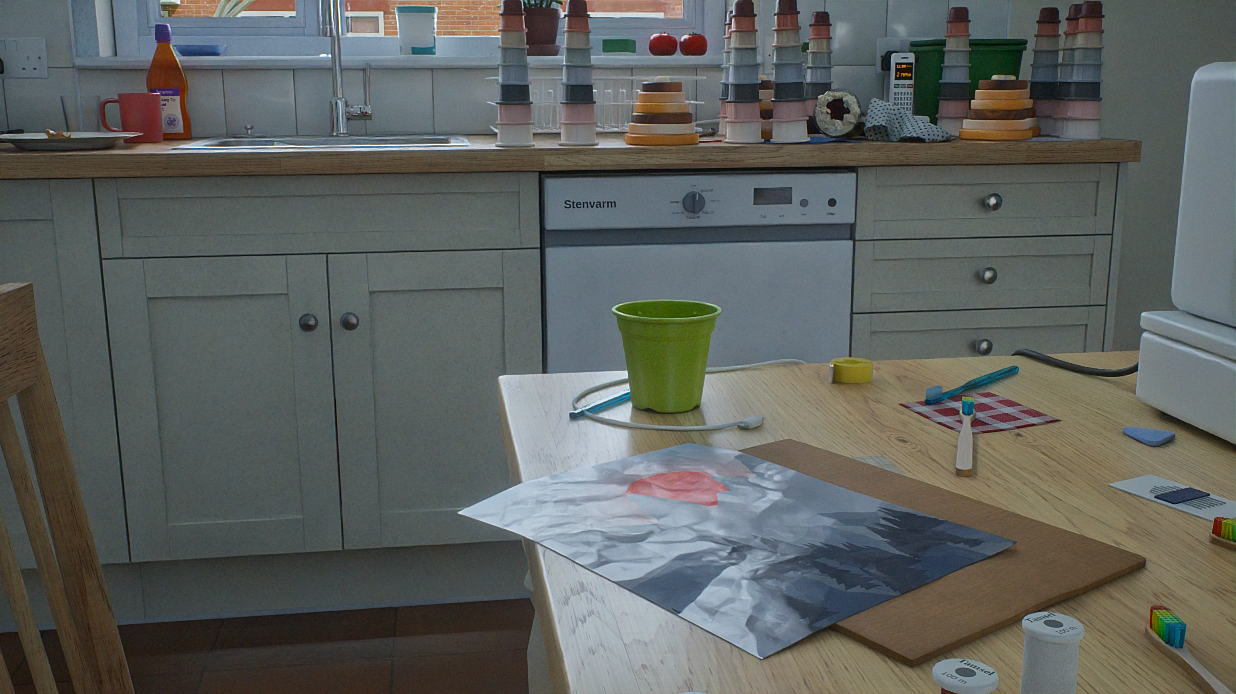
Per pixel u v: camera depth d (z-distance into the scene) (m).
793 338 2.340
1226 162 0.938
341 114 2.595
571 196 2.214
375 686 2.104
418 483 2.318
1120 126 2.959
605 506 0.795
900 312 2.384
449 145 2.233
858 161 2.260
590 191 2.217
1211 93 0.953
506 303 2.260
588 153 2.182
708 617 0.637
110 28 2.675
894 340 2.399
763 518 0.764
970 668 0.474
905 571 0.681
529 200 2.225
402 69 2.677
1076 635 0.502
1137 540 0.745
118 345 2.172
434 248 2.218
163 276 2.158
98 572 0.984
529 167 2.172
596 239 2.264
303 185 2.160
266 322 2.210
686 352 1.016
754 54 2.270
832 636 0.618
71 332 2.155
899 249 2.351
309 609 2.397
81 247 2.127
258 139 2.553
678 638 0.617
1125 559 0.703
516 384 1.134
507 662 2.188
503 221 2.234
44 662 0.872
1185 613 0.643
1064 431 0.975
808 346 2.348
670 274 2.277
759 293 2.310
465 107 2.713
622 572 0.696
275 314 2.209
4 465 2.196
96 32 2.573
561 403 1.067
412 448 2.301
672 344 1.010
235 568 2.359
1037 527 0.752
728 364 2.332
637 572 0.694
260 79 2.637
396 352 2.257
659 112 2.239
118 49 2.707
